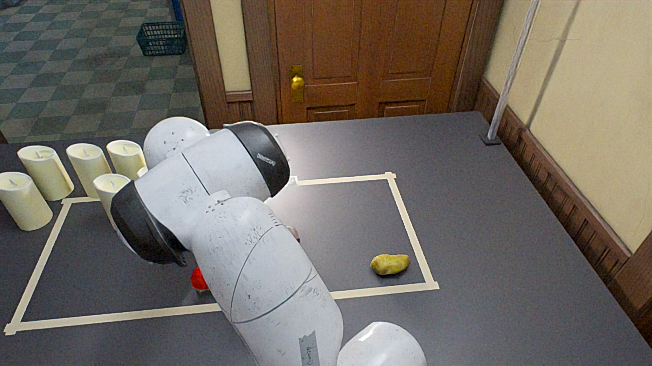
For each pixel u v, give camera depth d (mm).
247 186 501
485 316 1039
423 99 1835
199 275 1043
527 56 1470
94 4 4763
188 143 560
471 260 1163
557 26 1307
